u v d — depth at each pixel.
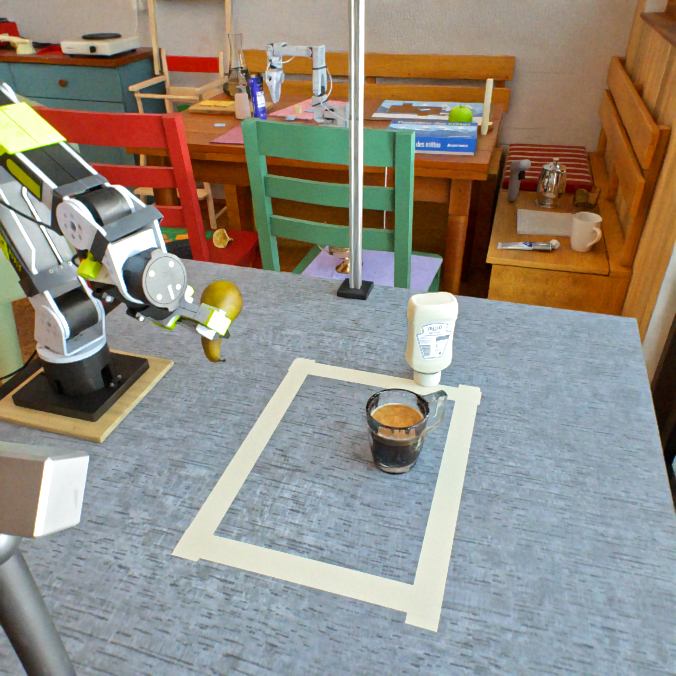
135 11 2.990
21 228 0.787
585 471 0.776
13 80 2.990
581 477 0.768
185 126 2.152
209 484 0.768
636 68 2.247
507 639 0.592
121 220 0.662
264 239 1.575
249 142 1.415
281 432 0.847
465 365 0.975
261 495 0.751
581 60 2.617
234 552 0.681
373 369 0.970
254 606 0.625
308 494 0.751
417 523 0.711
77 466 0.227
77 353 0.857
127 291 0.683
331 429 0.851
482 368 0.967
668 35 1.783
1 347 1.874
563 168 2.152
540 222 2.095
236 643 0.593
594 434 0.834
